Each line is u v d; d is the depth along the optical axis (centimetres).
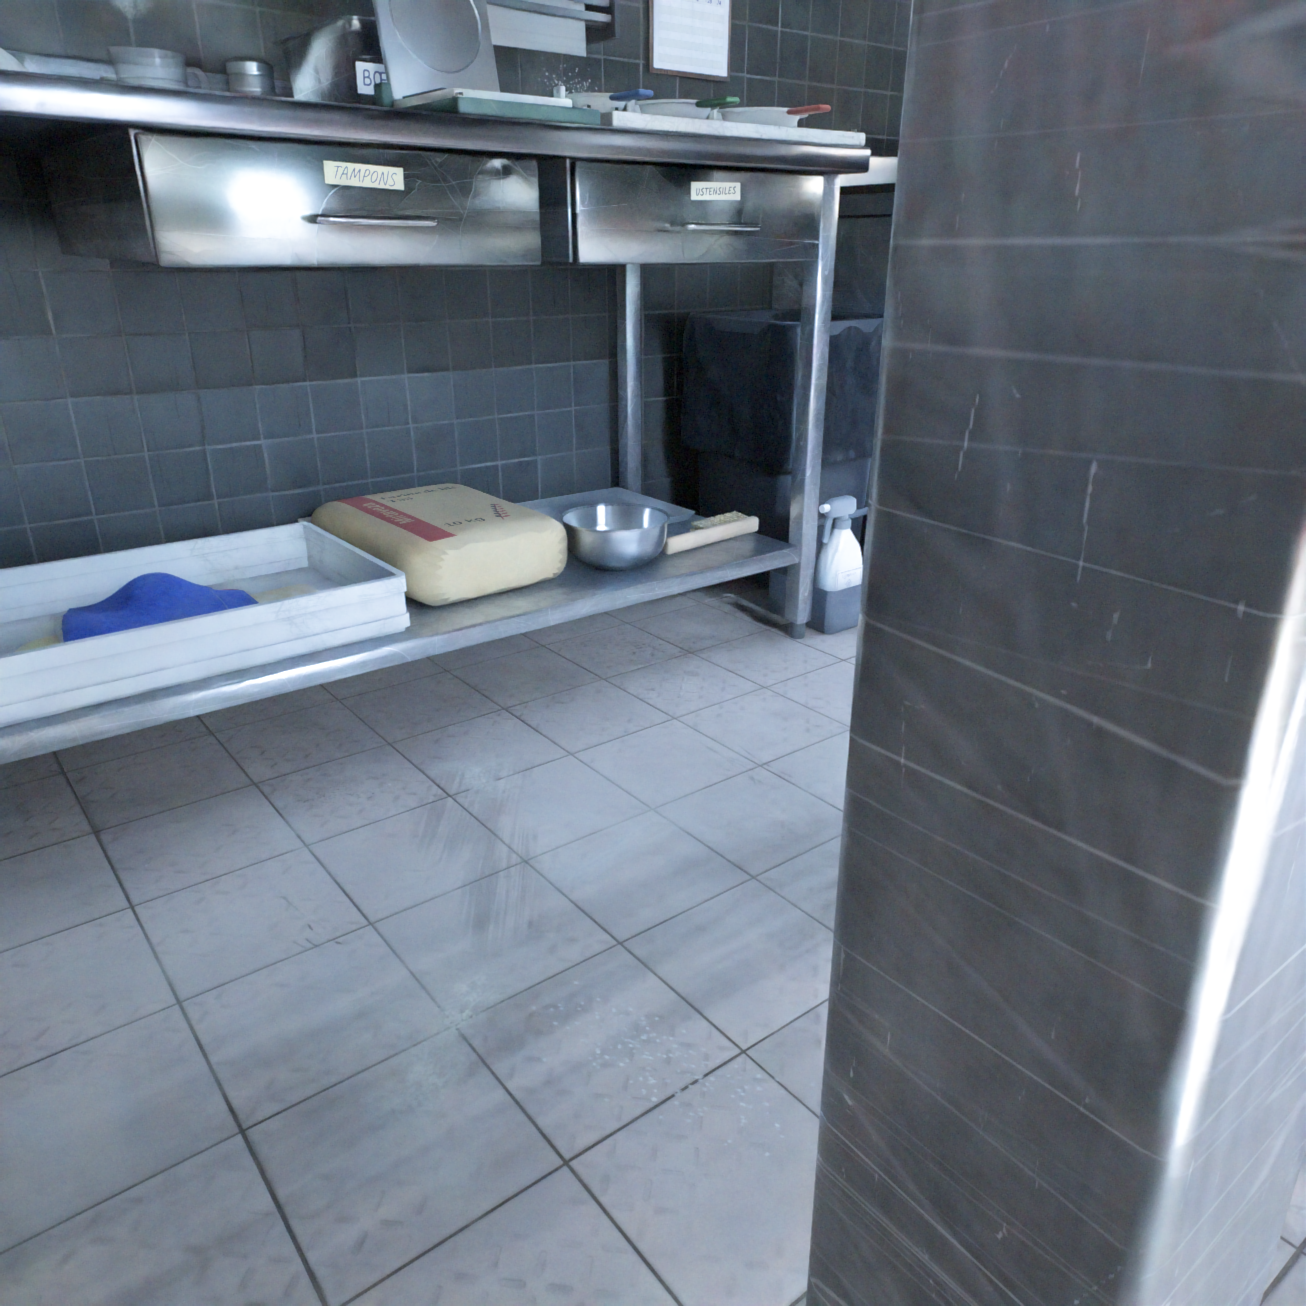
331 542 169.9
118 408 177.0
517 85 203.6
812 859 133.2
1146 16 6.7
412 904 124.0
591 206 145.0
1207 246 6.7
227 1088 97.6
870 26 254.7
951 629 9.1
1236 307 6.7
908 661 9.6
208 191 115.1
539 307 220.8
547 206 148.8
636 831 139.3
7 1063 100.9
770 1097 96.4
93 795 148.5
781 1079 98.5
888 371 9.0
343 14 180.8
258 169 117.5
